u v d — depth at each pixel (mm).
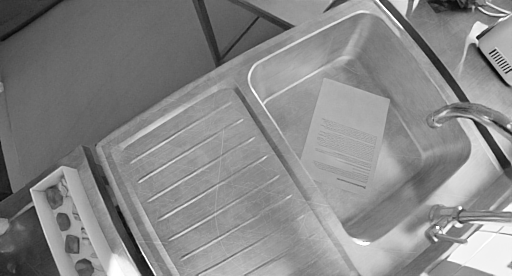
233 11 1694
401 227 485
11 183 1445
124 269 481
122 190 525
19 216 513
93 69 1634
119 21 1728
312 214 508
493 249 333
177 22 1691
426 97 607
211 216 511
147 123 561
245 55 591
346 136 742
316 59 734
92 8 1788
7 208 519
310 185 516
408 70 621
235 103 571
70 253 486
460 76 564
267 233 502
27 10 1661
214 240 499
